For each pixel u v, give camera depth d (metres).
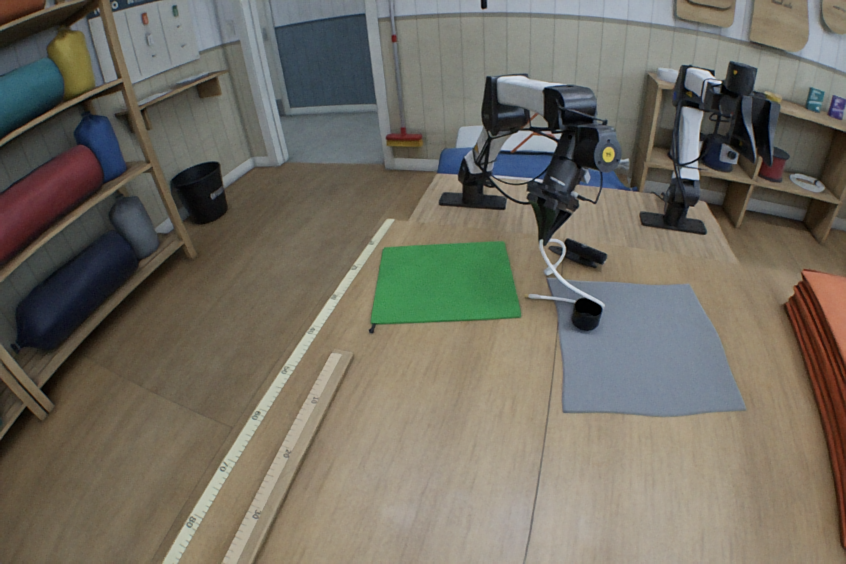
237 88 2.727
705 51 1.742
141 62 1.890
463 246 0.925
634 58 1.913
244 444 0.560
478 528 0.455
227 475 0.518
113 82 1.396
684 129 0.915
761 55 1.621
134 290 1.926
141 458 1.149
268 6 3.563
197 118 2.468
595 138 0.566
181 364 1.498
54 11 1.001
